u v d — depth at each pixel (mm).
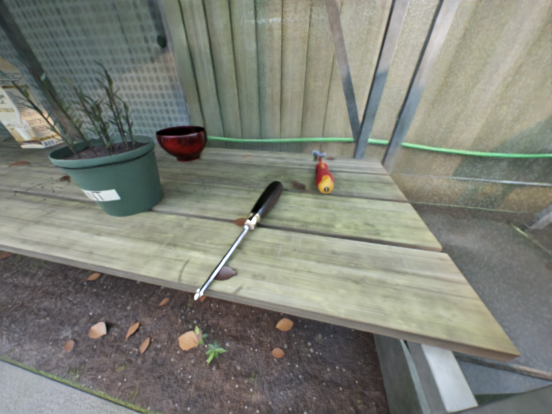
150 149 269
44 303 525
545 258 645
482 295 537
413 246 235
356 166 441
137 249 229
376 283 188
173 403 359
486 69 632
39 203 317
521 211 858
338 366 404
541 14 541
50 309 511
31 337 453
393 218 276
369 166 440
